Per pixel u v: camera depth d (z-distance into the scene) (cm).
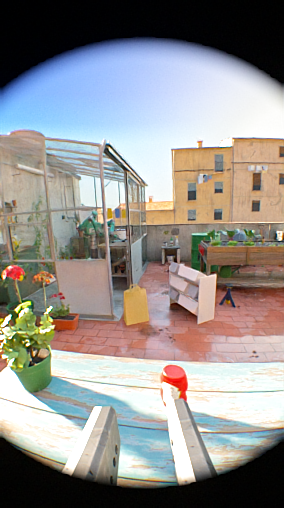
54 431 46.0
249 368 66.4
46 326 57.8
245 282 314.6
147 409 53.5
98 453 5.0
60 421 49.2
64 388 61.1
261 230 504.5
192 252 413.2
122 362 73.6
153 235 556.0
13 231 340.0
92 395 58.7
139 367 70.7
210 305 237.3
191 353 184.4
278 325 218.8
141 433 46.3
